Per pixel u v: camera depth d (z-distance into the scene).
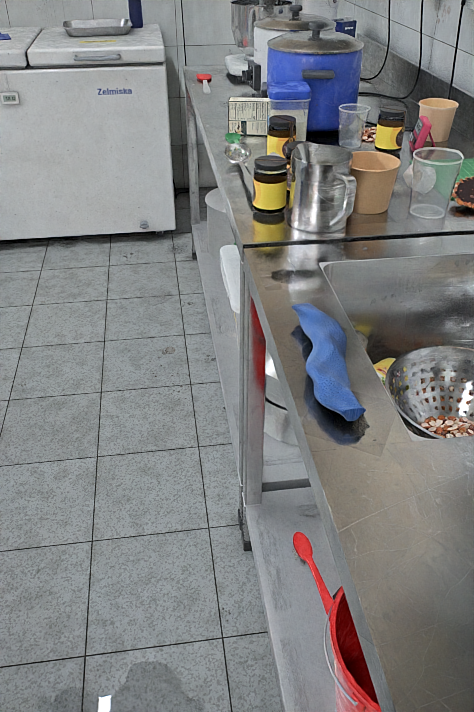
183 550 1.544
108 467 1.774
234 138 1.597
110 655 1.327
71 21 2.773
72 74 2.489
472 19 1.608
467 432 1.031
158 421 1.933
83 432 1.893
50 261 2.809
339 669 0.896
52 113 2.565
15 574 1.489
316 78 1.510
